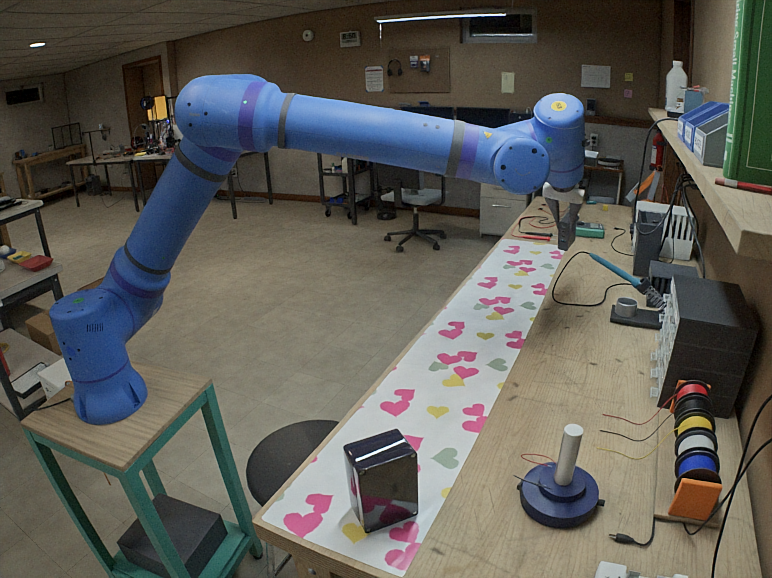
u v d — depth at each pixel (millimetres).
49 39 3966
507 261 1492
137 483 951
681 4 2481
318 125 803
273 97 804
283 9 4828
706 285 848
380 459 577
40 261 1990
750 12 372
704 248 1404
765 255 284
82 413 1031
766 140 413
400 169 3947
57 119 7491
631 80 4098
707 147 507
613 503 626
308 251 4347
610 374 922
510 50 4485
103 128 7346
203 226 5272
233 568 1340
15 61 4831
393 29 4889
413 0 4666
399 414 843
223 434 1287
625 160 4298
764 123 408
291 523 625
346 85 5386
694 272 1153
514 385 909
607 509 618
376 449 594
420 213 5366
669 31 2993
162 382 1201
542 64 4410
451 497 665
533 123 932
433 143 806
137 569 1268
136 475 949
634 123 4114
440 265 3936
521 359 990
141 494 962
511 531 602
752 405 709
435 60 4823
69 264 4356
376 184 5562
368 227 4946
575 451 592
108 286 1092
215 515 1391
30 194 6903
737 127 423
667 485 629
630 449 724
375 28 4964
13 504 1605
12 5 2566
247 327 3069
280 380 2523
